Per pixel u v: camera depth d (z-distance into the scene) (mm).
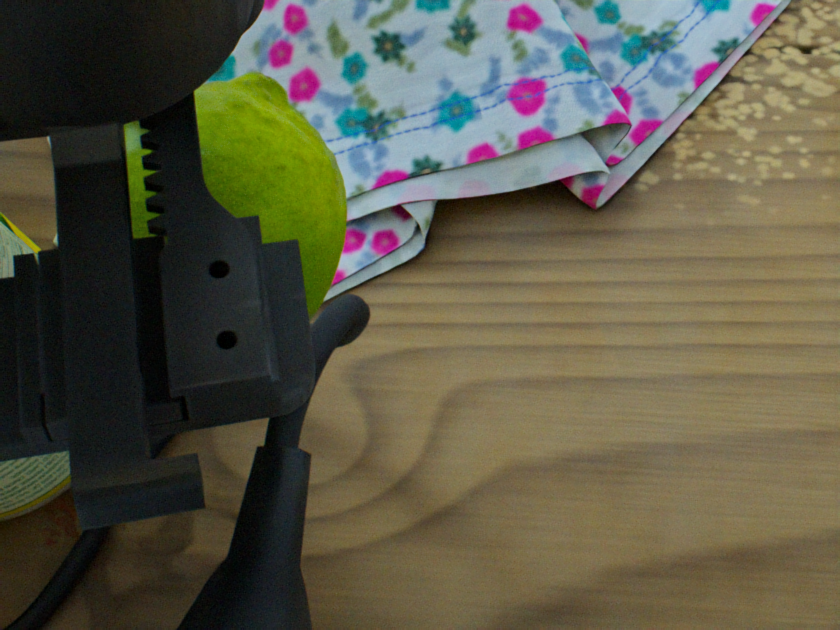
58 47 215
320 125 479
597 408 444
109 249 229
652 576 423
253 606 243
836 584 421
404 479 436
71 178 234
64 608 422
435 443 441
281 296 252
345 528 430
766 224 470
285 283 253
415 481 436
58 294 236
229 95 326
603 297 460
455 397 447
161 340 236
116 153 237
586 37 496
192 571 426
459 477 436
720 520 429
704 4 502
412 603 421
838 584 421
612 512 431
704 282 461
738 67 494
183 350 230
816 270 462
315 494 435
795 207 472
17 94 225
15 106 227
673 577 422
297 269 255
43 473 421
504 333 455
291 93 483
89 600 423
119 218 232
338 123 478
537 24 475
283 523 255
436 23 479
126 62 224
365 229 469
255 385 233
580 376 449
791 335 453
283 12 484
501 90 472
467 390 448
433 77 477
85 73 222
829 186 475
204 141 312
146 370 233
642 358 451
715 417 442
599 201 471
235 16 243
